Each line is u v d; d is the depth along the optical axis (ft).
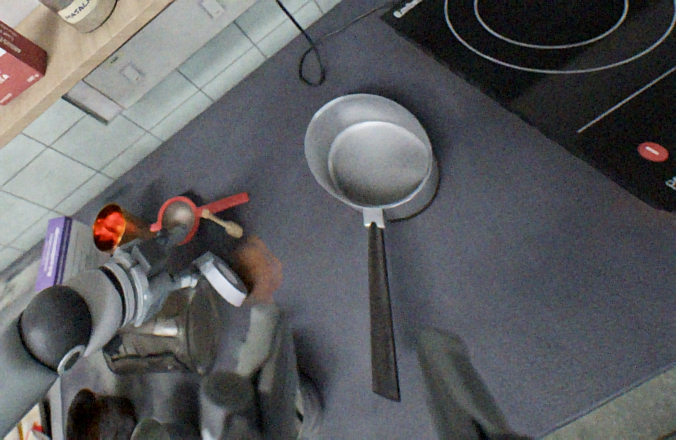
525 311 1.344
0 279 3.043
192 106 2.708
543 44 1.585
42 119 2.400
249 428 0.310
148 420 1.612
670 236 1.249
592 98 1.402
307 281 1.787
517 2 1.734
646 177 1.221
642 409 2.497
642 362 1.153
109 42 1.393
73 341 1.196
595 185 1.411
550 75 1.514
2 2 1.984
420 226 1.651
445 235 1.585
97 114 2.558
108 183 2.888
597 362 1.200
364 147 1.955
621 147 1.290
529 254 1.414
